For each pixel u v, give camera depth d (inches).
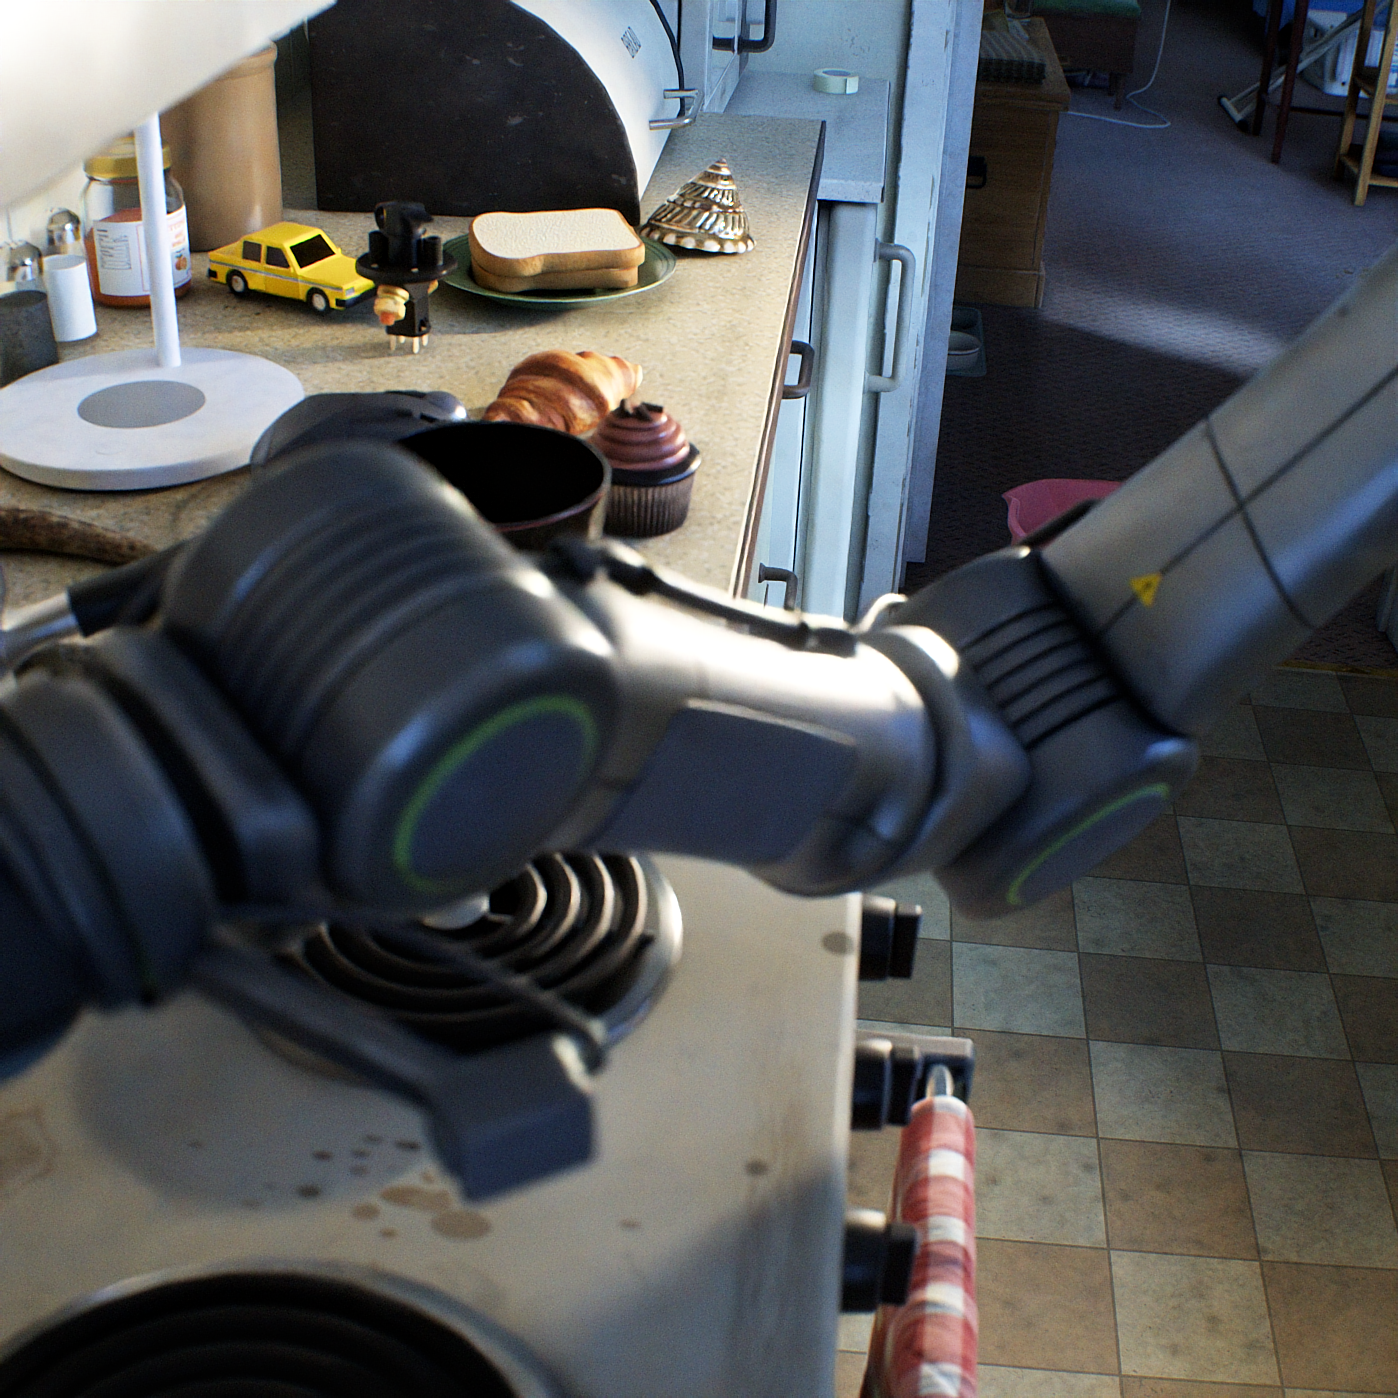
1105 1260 66.38
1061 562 23.91
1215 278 169.09
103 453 37.15
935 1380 26.24
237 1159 22.22
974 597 23.80
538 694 13.14
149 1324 19.19
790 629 19.56
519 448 34.63
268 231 46.86
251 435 38.22
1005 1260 66.26
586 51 53.12
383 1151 22.48
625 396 41.61
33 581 33.72
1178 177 200.95
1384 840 90.49
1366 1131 72.55
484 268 46.98
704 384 43.41
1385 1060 76.30
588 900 26.89
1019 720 23.18
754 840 19.03
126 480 36.73
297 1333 19.31
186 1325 19.22
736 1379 19.76
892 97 89.74
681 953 26.09
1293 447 22.05
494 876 14.54
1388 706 101.96
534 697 13.13
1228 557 22.41
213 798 12.43
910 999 78.78
